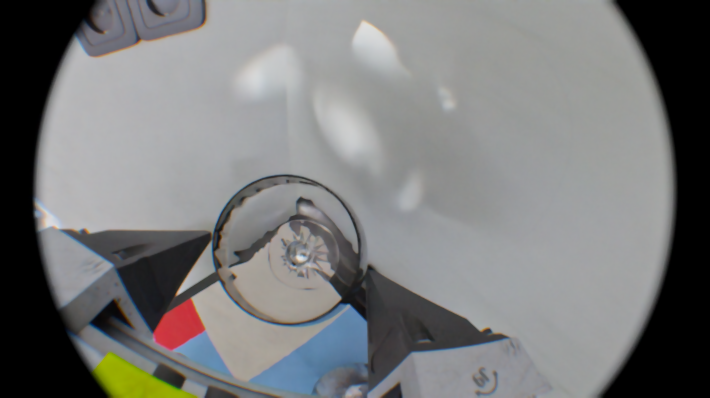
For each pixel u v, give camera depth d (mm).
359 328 276
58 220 239
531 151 80
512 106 78
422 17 86
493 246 121
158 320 50
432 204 148
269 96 225
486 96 86
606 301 60
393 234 201
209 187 311
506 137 88
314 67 171
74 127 138
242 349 223
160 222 348
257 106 231
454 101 101
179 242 70
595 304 66
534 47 56
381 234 217
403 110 129
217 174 295
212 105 211
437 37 88
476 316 160
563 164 69
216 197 332
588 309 70
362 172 193
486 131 95
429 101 113
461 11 70
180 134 224
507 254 114
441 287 182
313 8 133
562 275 84
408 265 207
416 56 103
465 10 69
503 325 136
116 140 185
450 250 154
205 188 310
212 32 147
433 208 149
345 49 136
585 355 74
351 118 169
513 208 100
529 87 67
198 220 370
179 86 177
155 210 317
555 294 90
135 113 173
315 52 160
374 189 191
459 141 111
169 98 182
